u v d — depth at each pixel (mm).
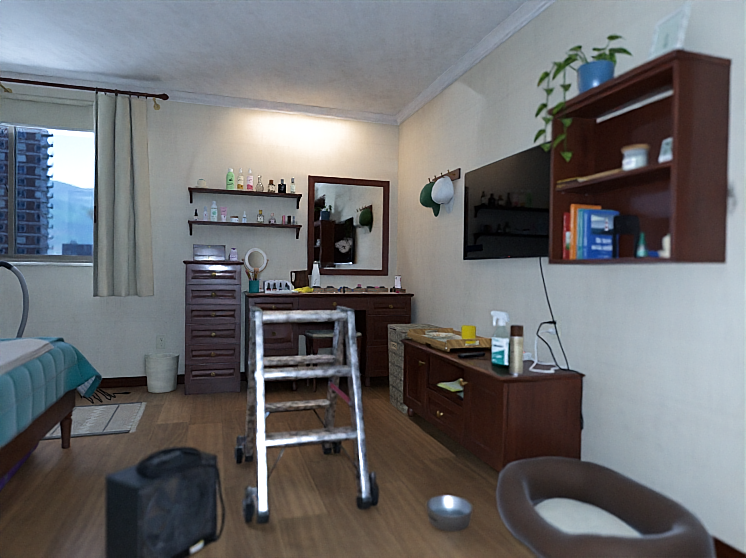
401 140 4535
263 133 4247
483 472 2365
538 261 2587
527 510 1771
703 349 1707
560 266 2421
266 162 4259
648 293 1926
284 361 2335
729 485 1616
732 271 1613
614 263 1847
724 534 1631
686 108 1570
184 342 4090
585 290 2255
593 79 1975
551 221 2142
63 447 2590
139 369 3994
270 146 4266
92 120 3845
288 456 2534
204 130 4105
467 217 3198
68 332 3840
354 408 2063
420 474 2331
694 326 1740
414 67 3471
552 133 2141
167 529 1560
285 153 4305
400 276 4143
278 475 2298
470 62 3267
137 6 2713
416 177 4185
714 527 1664
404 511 1969
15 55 3365
